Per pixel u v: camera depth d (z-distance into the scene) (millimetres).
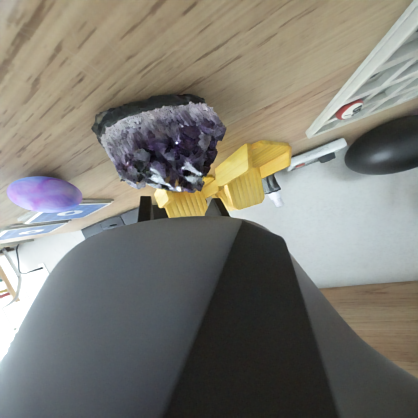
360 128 217
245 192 229
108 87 57
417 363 203
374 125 223
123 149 71
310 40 63
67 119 65
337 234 369
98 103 62
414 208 317
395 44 69
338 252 375
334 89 102
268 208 410
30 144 73
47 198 92
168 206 243
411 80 104
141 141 66
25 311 1017
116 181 146
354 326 276
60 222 223
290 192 386
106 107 65
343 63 81
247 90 80
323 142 233
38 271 868
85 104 61
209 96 76
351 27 62
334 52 72
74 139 78
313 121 144
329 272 389
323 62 76
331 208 364
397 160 215
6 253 717
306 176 369
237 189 217
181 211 258
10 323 1456
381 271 354
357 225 353
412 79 103
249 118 106
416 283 328
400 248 336
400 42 67
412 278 338
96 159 101
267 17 50
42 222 203
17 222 179
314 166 360
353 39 68
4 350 1373
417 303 284
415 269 334
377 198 334
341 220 362
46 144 75
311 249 393
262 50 61
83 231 349
